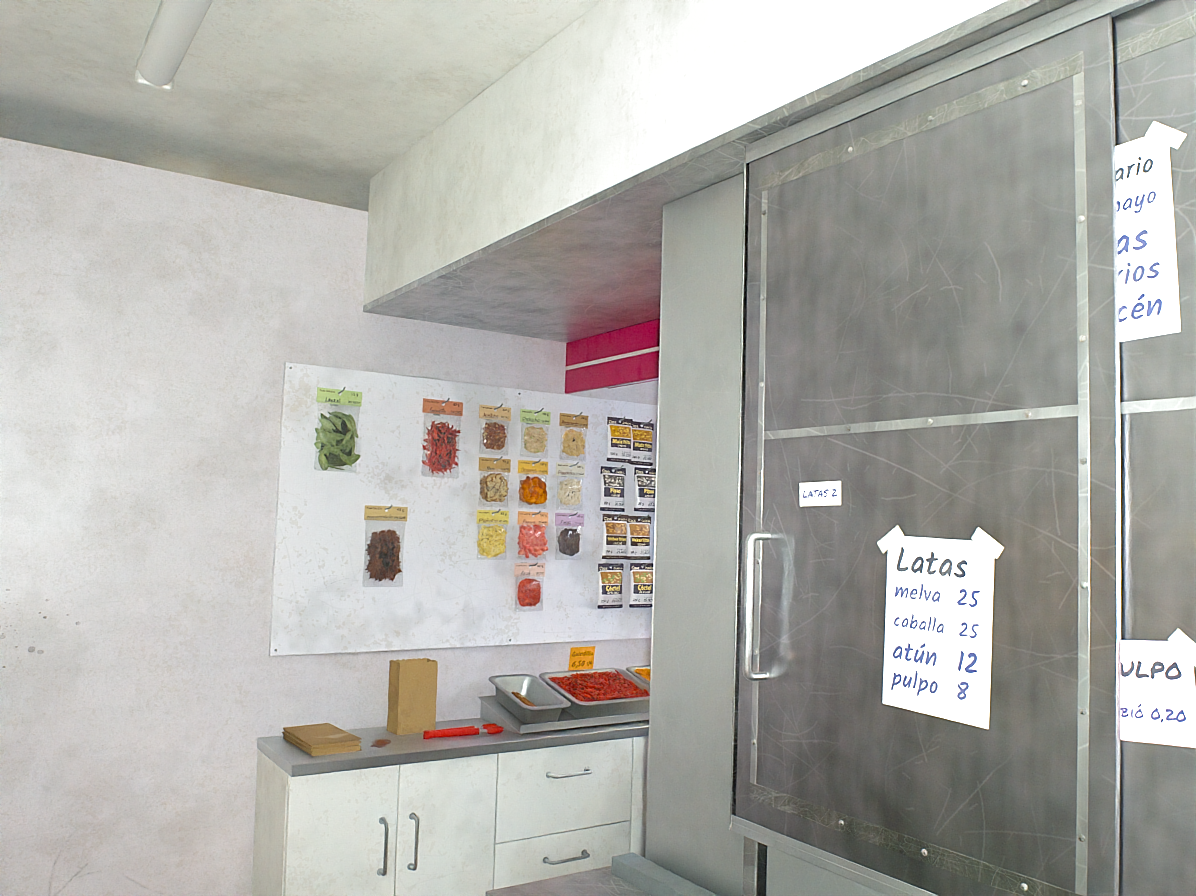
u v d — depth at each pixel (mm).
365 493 2758
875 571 1220
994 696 1068
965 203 1142
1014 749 1043
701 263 1667
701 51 1543
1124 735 954
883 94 1255
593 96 1810
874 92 1268
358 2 1840
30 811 2273
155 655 2447
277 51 2047
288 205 2688
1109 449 978
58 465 2342
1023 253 1074
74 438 2364
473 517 2946
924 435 1171
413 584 2828
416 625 2828
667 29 1625
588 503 3182
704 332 1648
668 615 1679
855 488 1257
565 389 3166
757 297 1438
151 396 2468
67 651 2335
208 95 2274
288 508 2634
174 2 1768
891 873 1166
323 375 2704
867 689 1217
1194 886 888
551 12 1860
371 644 2749
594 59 1816
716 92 1504
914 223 1204
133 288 2454
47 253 2346
